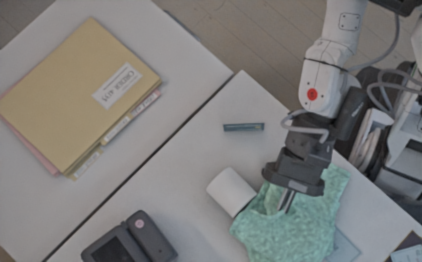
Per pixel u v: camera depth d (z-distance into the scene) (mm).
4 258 2105
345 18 1153
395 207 1384
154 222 1364
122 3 1535
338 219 1379
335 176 1390
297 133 1222
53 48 1508
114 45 1491
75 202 1420
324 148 1132
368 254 1360
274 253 1319
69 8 1532
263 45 2280
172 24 1521
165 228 1376
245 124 1379
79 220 1411
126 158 1444
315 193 1271
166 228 1376
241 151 1415
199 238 1370
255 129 1419
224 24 2300
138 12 1529
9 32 2296
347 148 2014
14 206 1419
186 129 1428
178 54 1503
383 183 1505
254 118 1433
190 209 1385
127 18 1525
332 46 1158
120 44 1492
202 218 1380
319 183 1280
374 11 2309
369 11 2309
